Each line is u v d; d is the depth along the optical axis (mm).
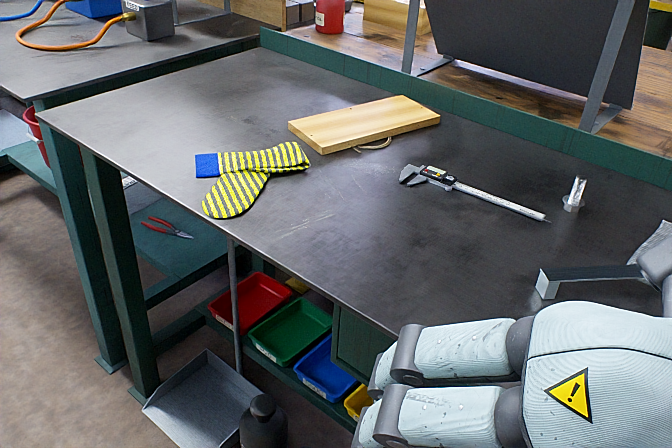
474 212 863
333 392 1358
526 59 1196
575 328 198
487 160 1001
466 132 1088
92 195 1174
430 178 926
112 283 1311
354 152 1001
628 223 859
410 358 264
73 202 1286
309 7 1622
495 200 884
